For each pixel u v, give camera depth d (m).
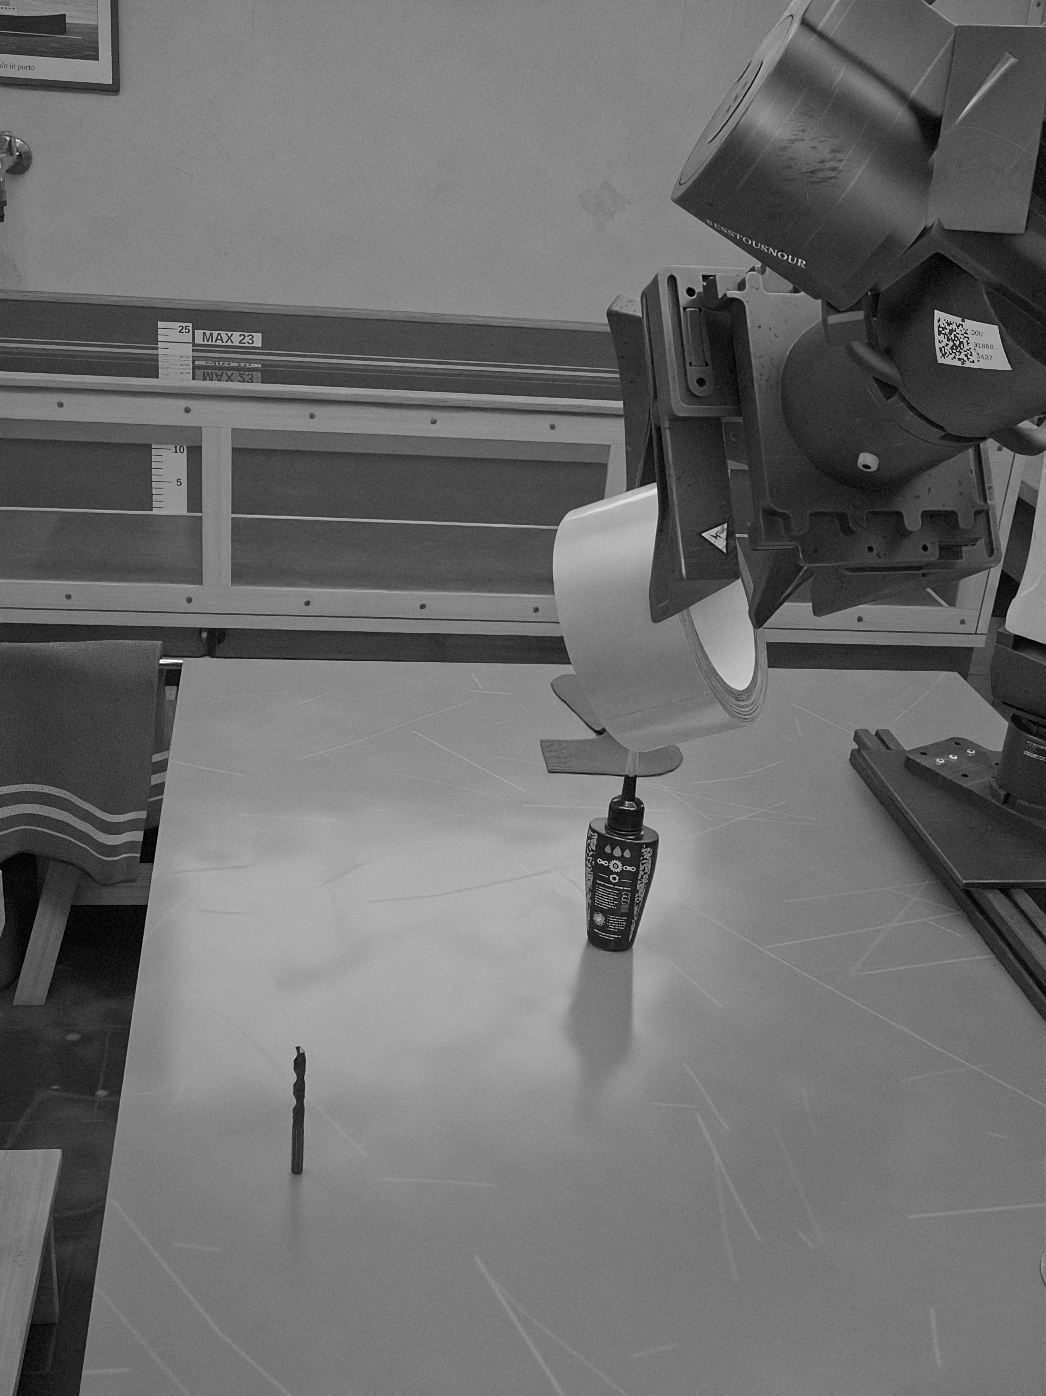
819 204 0.363
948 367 0.391
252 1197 0.727
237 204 2.273
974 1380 0.659
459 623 1.958
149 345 2.286
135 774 1.907
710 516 0.478
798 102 0.354
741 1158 0.781
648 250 2.382
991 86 0.353
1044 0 2.295
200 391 1.783
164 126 2.214
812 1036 0.883
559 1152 0.774
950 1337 0.681
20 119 2.185
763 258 0.386
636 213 2.356
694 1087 0.831
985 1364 0.668
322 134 2.248
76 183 2.231
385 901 0.981
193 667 1.299
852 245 0.368
